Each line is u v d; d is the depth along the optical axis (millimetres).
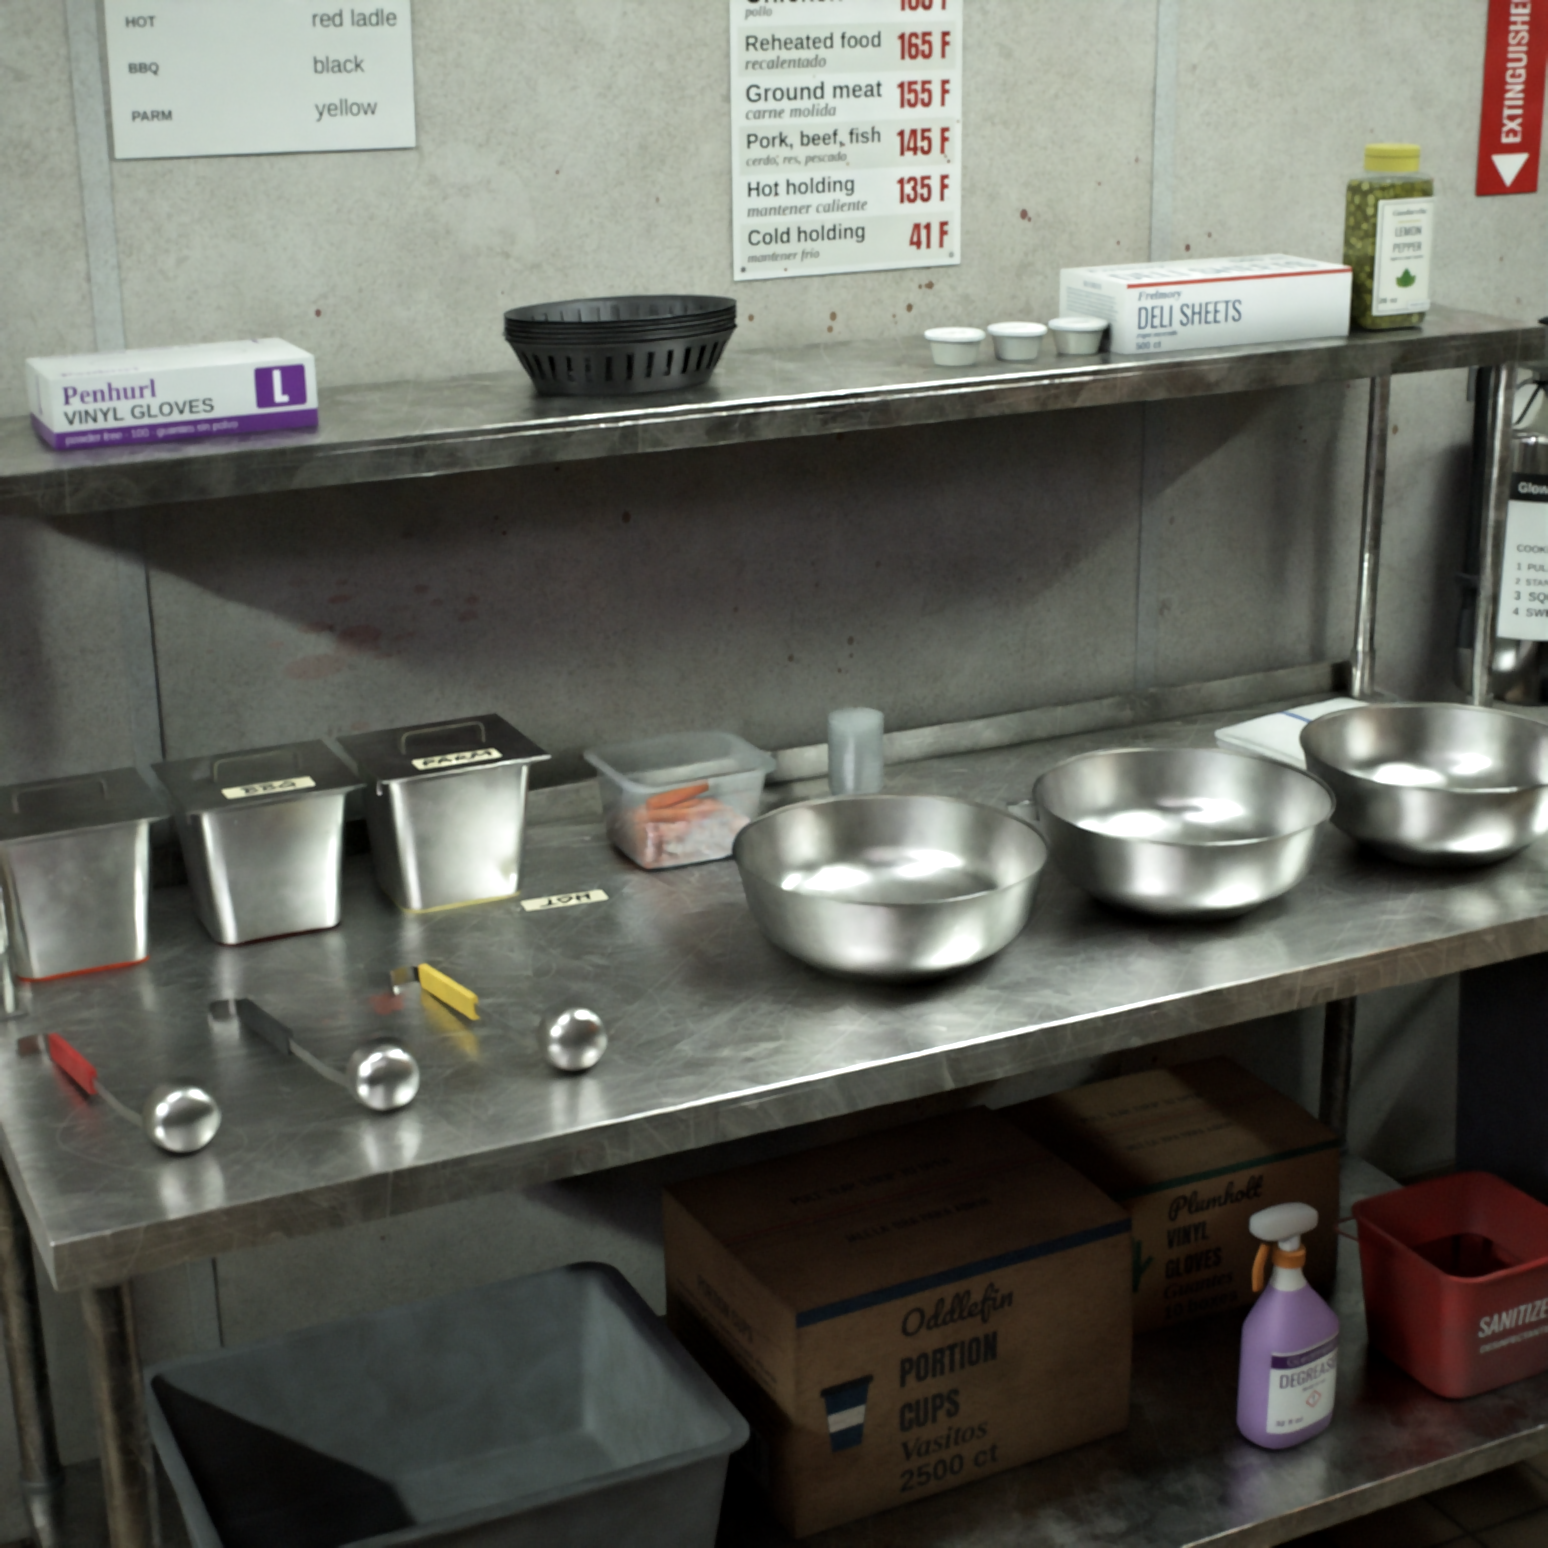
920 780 2872
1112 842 2381
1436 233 3089
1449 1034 3503
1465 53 3030
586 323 2387
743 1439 2407
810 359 2622
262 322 2486
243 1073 2153
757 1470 2621
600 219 2609
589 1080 2133
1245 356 2639
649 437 2367
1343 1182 3282
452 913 2499
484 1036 2220
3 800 2373
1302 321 2712
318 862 2427
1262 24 2892
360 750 2506
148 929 2381
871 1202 2693
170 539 2508
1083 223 2865
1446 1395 2790
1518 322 2828
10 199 2346
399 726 2676
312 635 2603
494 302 2585
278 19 2403
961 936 2250
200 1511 2302
